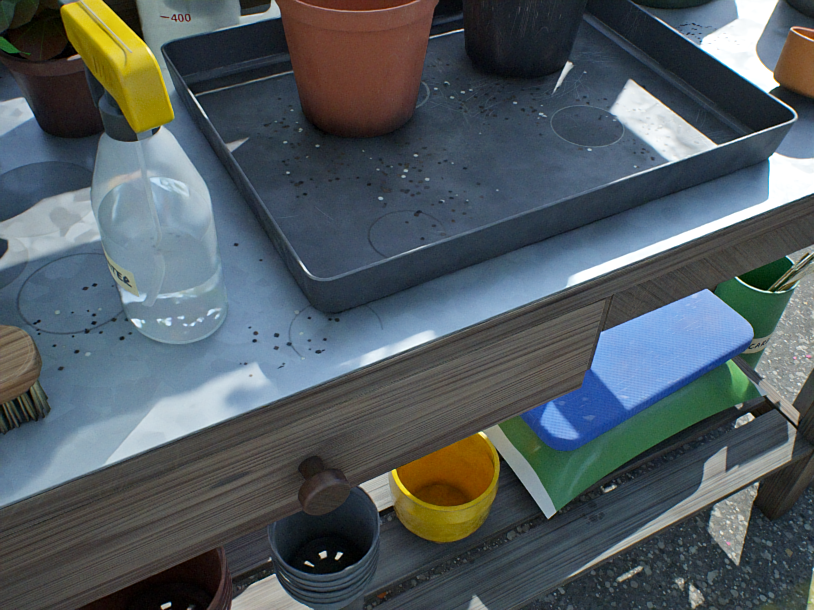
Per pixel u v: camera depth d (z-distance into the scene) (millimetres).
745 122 784
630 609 1356
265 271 647
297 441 609
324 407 592
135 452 531
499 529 1206
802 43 791
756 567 1412
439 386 652
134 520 577
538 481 1203
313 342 598
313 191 709
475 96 816
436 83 831
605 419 1163
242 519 641
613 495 1249
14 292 624
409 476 1218
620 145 767
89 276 638
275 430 588
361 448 656
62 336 596
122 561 602
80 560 578
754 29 932
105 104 492
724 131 787
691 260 705
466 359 645
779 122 753
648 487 1260
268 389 568
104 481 531
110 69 457
